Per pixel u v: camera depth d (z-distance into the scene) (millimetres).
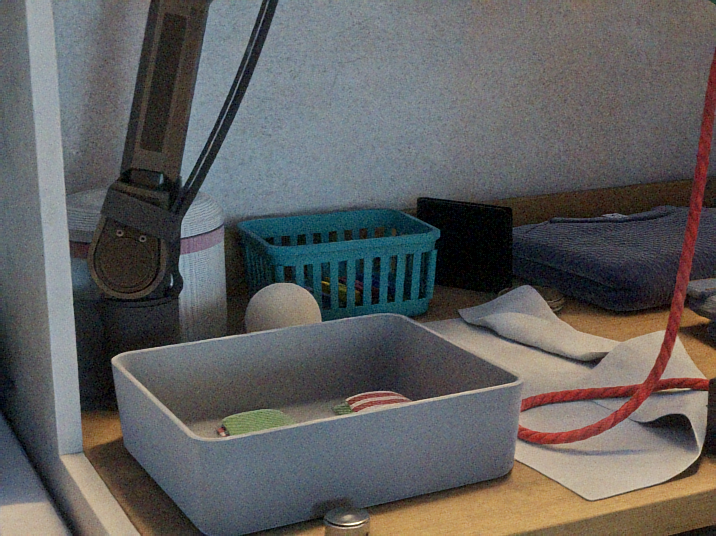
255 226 1347
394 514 856
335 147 1418
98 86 1299
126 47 1302
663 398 1036
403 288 1370
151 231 1005
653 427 996
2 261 1099
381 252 1264
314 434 827
